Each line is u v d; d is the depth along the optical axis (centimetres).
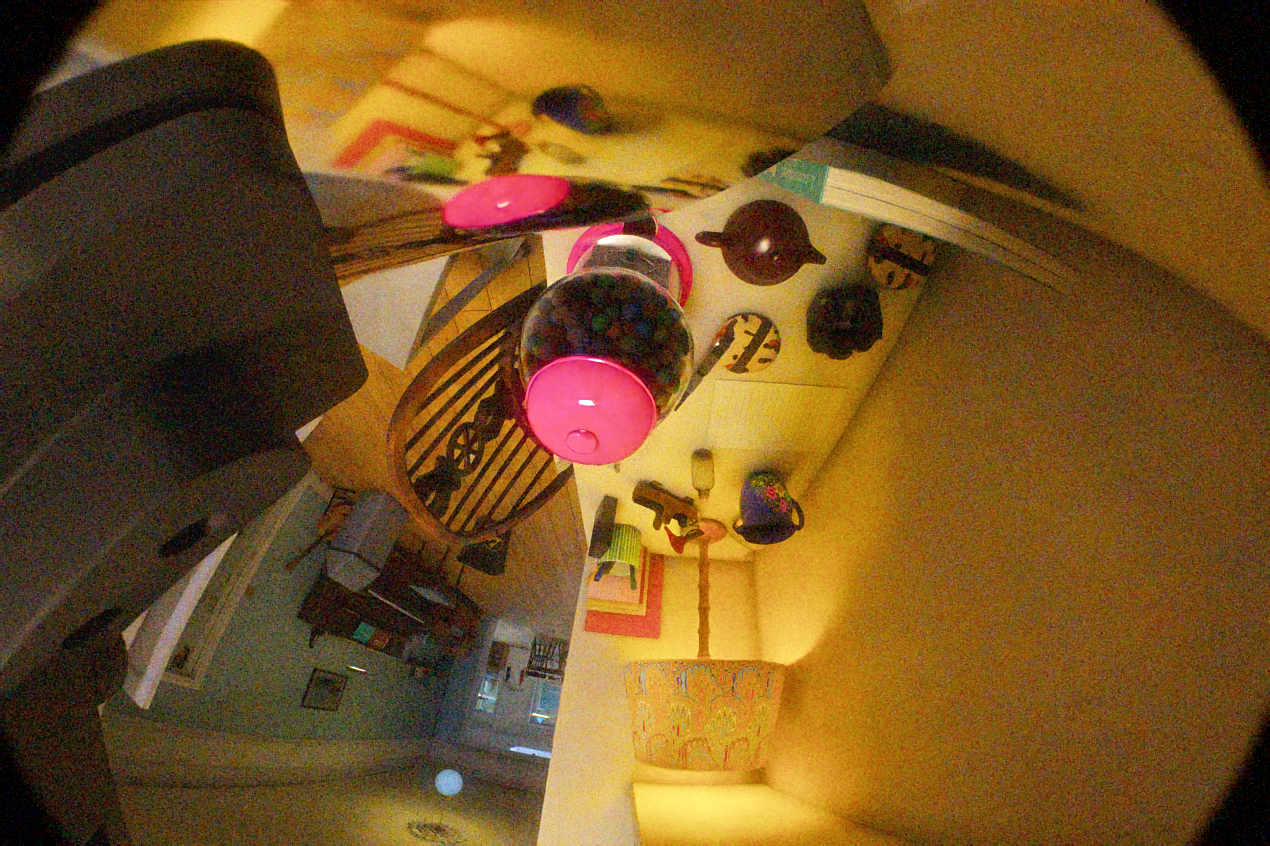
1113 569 11.0
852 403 49.1
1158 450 8.7
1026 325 19.6
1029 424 19.9
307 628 233.8
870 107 10.0
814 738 43.8
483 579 401.2
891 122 11.4
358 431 198.7
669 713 46.2
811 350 43.4
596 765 59.5
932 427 33.0
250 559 185.0
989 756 15.6
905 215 11.4
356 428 196.4
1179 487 7.1
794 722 51.7
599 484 72.2
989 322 24.0
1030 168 7.8
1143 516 9.4
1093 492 13.5
